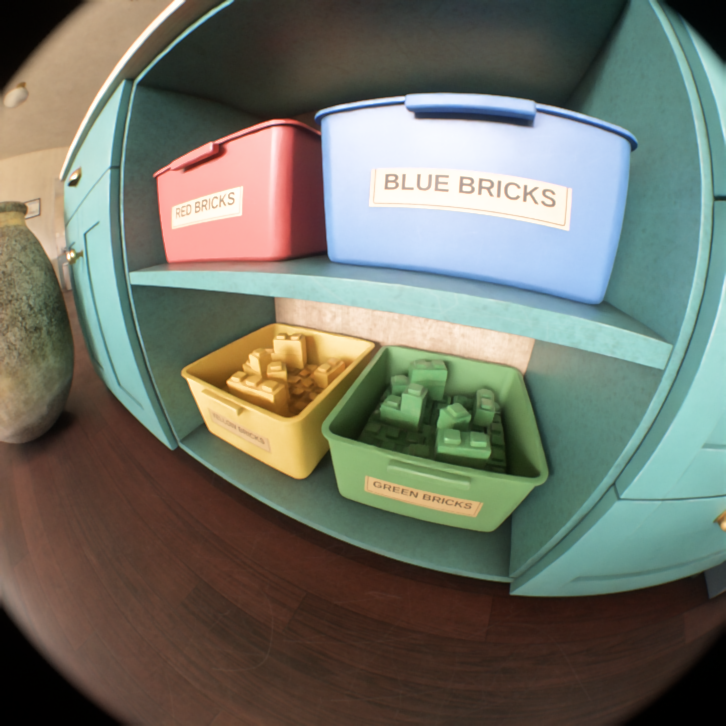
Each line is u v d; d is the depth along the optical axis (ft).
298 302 2.000
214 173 0.717
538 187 0.455
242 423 1.202
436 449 0.976
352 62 0.785
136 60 0.339
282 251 0.795
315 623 0.776
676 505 0.325
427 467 0.848
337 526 1.026
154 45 0.314
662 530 0.362
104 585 0.526
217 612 0.710
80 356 2.709
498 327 0.458
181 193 0.802
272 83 0.910
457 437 0.942
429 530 1.016
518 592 0.688
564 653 0.452
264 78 0.843
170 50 0.375
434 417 1.460
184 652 0.438
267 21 0.411
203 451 1.324
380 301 0.524
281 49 0.619
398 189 0.580
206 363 1.449
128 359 1.099
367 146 0.557
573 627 0.571
